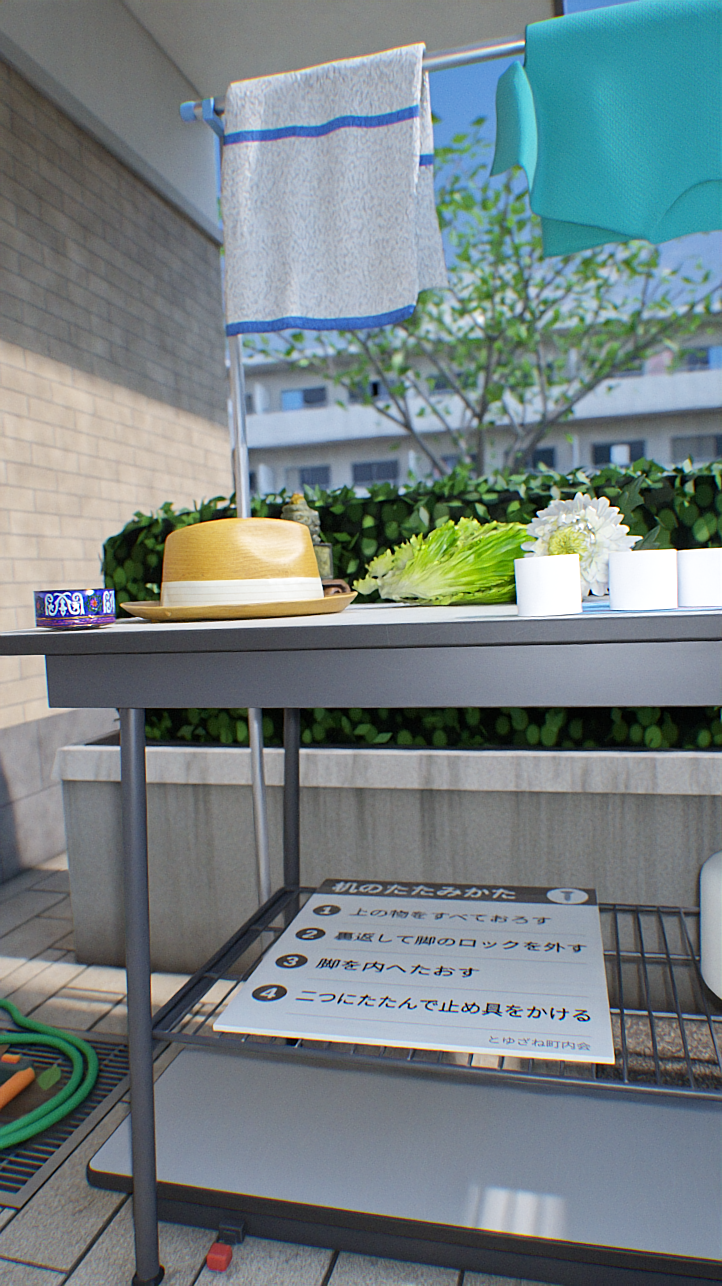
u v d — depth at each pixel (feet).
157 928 5.533
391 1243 3.065
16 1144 3.825
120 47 9.557
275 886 5.278
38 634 2.649
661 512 4.676
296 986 3.202
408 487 5.456
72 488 8.535
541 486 5.103
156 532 5.558
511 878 4.875
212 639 2.482
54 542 8.228
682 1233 2.809
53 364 8.258
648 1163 3.164
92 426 8.902
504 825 4.859
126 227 9.625
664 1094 2.490
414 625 2.319
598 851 4.729
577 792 4.732
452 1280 2.967
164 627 2.689
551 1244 2.810
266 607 2.963
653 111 3.681
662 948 4.680
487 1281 2.955
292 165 4.165
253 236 4.244
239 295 4.279
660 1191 3.013
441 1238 2.908
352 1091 3.723
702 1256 2.705
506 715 5.008
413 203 3.988
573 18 3.742
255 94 4.176
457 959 3.371
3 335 7.541
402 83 3.961
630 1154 3.221
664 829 4.623
